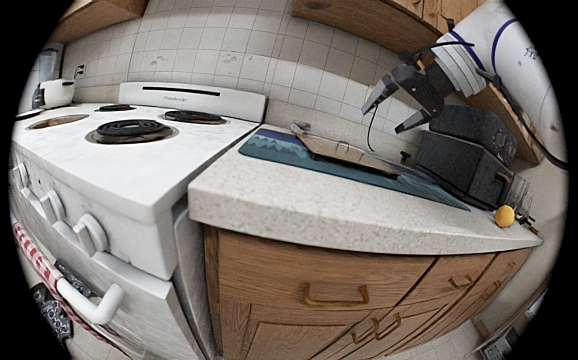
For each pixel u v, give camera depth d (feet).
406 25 1.172
